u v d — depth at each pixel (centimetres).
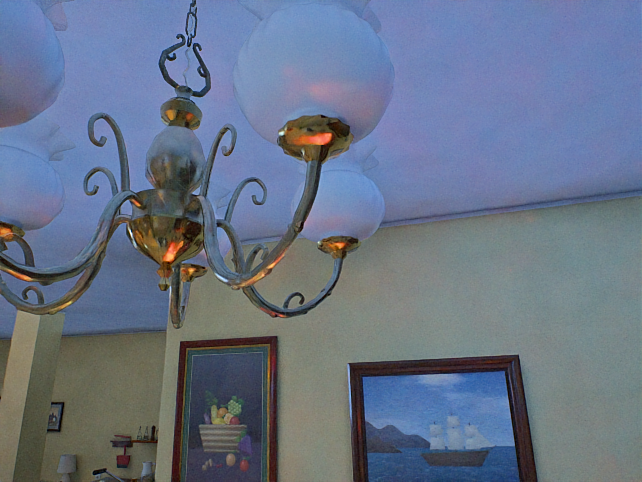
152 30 99.9
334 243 60.7
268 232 231.4
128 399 559.3
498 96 126.6
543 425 174.5
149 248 47.8
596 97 127.5
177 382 224.5
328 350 210.1
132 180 170.8
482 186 184.3
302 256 230.0
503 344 188.5
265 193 59.4
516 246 200.0
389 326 205.3
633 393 168.8
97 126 135.4
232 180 173.4
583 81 120.6
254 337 219.9
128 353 580.8
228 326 229.5
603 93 125.8
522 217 203.4
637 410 166.6
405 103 129.0
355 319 211.1
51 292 353.6
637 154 160.5
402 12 97.1
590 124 141.1
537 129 143.5
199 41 103.7
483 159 162.2
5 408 383.1
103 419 558.5
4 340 636.8
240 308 230.8
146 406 550.4
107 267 287.1
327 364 208.1
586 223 194.2
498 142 150.9
